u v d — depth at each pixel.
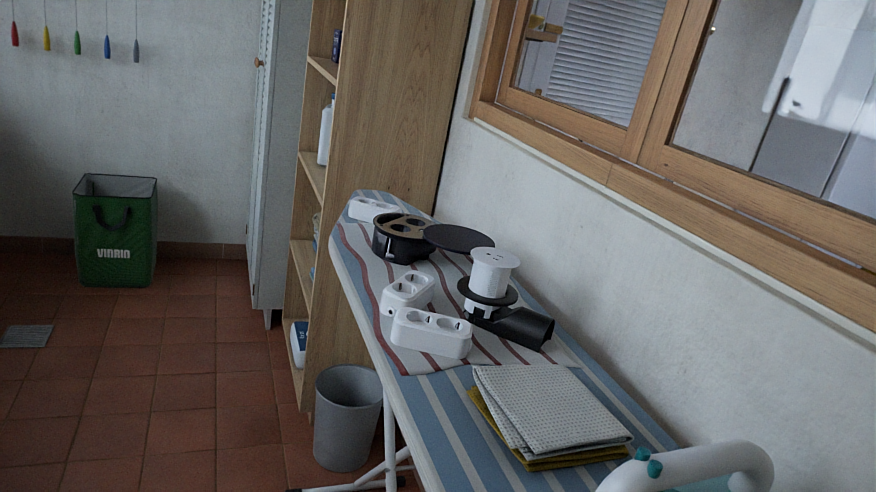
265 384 2.050
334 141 1.515
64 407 1.754
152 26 2.380
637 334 0.892
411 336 0.812
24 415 1.692
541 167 1.169
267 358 2.197
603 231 0.978
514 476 0.622
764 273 0.713
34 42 2.262
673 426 0.817
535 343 0.874
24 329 2.063
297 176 2.110
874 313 0.590
